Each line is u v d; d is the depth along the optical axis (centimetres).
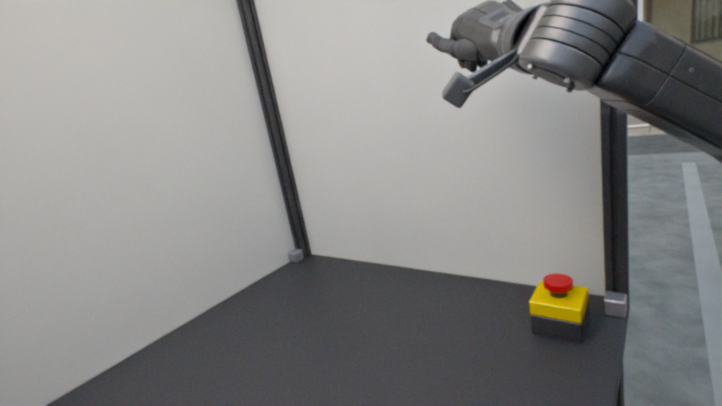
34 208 63.5
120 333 73.6
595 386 49.1
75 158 67.7
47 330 65.1
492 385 52.0
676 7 732.7
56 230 65.8
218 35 88.7
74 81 67.5
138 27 75.4
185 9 82.6
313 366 62.1
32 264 63.4
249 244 95.8
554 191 66.3
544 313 58.5
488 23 44.6
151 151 77.4
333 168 94.2
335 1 79.9
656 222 275.8
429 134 76.6
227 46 90.5
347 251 100.0
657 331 173.0
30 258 63.2
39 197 64.0
